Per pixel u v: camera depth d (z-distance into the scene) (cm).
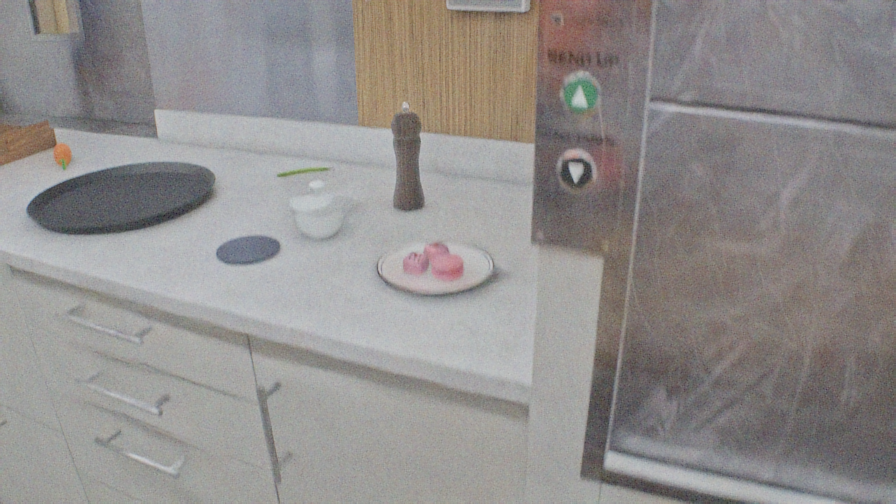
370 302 88.7
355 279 94.7
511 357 76.8
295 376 89.5
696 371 58.3
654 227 54.9
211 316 88.7
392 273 94.3
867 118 45.1
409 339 80.5
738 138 49.4
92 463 125.1
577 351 59.5
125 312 100.0
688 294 55.9
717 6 46.4
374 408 85.8
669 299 56.8
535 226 55.7
